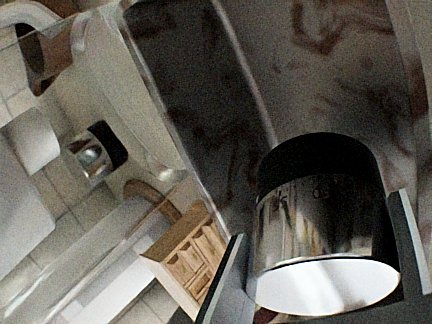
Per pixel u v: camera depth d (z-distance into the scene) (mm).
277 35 170
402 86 137
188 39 173
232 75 196
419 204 99
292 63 176
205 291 302
